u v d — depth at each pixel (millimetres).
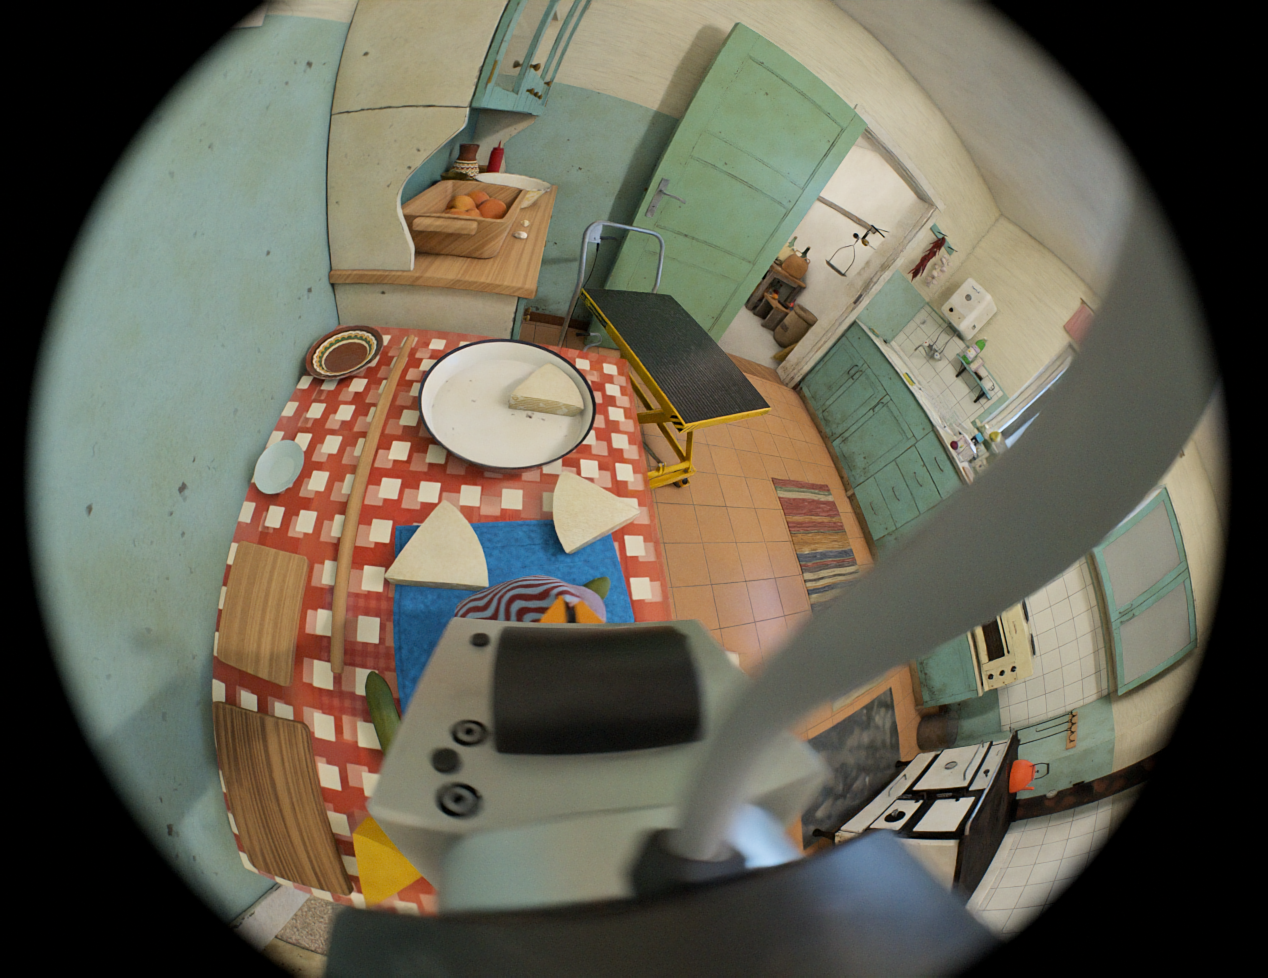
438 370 535
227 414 264
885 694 1412
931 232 1356
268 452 347
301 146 180
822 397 2476
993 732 976
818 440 2480
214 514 246
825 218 2807
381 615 416
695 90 784
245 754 134
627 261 1547
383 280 513
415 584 369
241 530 313
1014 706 913
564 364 647
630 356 1043
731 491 1783
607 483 614
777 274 3124
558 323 2013
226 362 239
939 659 1369
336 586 316
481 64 219
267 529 330
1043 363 1035
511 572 438
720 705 71
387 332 634
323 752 410
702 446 1887
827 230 2816
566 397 602
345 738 250
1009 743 561
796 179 1186
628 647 70
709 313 1972
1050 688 701
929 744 1186
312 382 514
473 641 87
